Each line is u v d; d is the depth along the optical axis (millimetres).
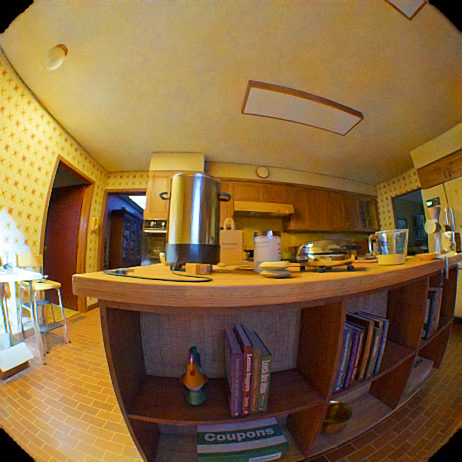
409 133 1461
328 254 504
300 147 2283
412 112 1125
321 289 359
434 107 888
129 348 426
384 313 682
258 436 412
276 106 1484
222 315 590
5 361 347
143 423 356
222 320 587
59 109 1166
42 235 1364
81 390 648
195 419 326
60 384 601
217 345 571
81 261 2195
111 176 2844
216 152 2505
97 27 515
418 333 462
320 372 437
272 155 2553
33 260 1131
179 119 1767
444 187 1258
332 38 714
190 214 611
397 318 605
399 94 990
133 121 1693
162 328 555
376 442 276
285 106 1470
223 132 2042
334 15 514
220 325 584
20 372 449
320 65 995
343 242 509
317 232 3207
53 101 1024
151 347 537
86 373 845
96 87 1089
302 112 1524
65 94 1016
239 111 1673
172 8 553
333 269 601
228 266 988
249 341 419
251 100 1428
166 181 2365
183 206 617
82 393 625
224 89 1372
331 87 1203
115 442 362
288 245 3091
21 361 481
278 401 402
